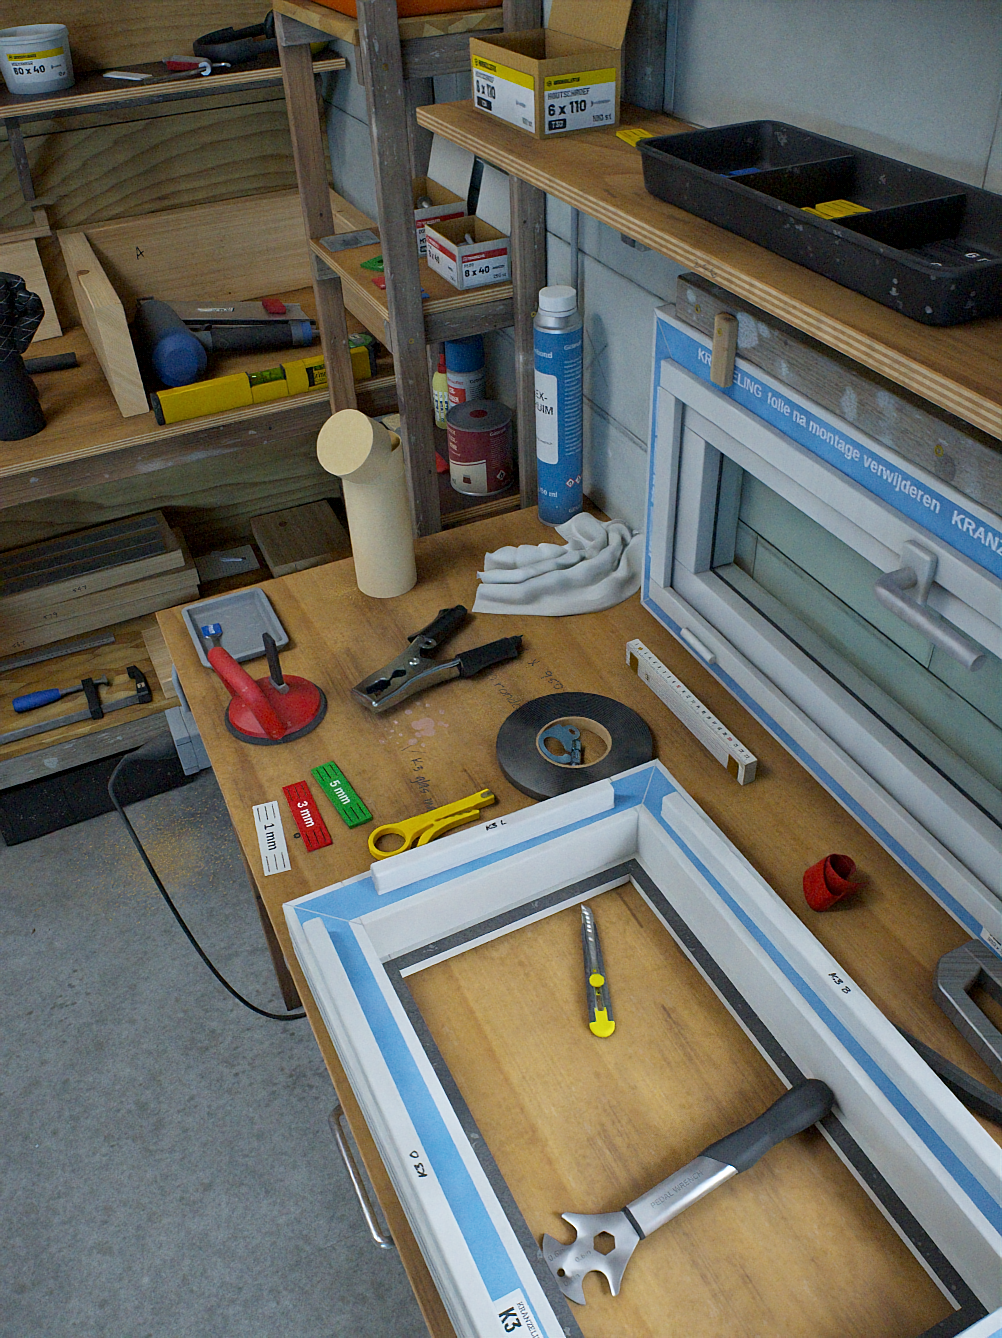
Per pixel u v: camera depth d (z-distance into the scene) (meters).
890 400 0.877
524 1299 0.703
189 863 2.236
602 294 1.410
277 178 2.262
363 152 2.087
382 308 1.500
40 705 2.212
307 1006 0.964
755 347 1.020
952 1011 0.916
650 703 1.259
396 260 1.425
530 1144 0.857
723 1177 0.809
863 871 1.055
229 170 2.213
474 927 1.003
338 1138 1.035
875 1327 0.743
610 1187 0.828
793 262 0.770
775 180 0.829
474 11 1.332
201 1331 1.546
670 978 0.971
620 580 1.418
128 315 2.231
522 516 1.588
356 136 2.096
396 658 1.295
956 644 0.806
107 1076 1.867
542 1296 0.705
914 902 1.024
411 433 1.581
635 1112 0.874
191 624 1.389
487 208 1.567
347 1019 0.842
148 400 1.951
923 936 0.993
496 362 1.800
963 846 0.965
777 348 0.990
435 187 1.714
